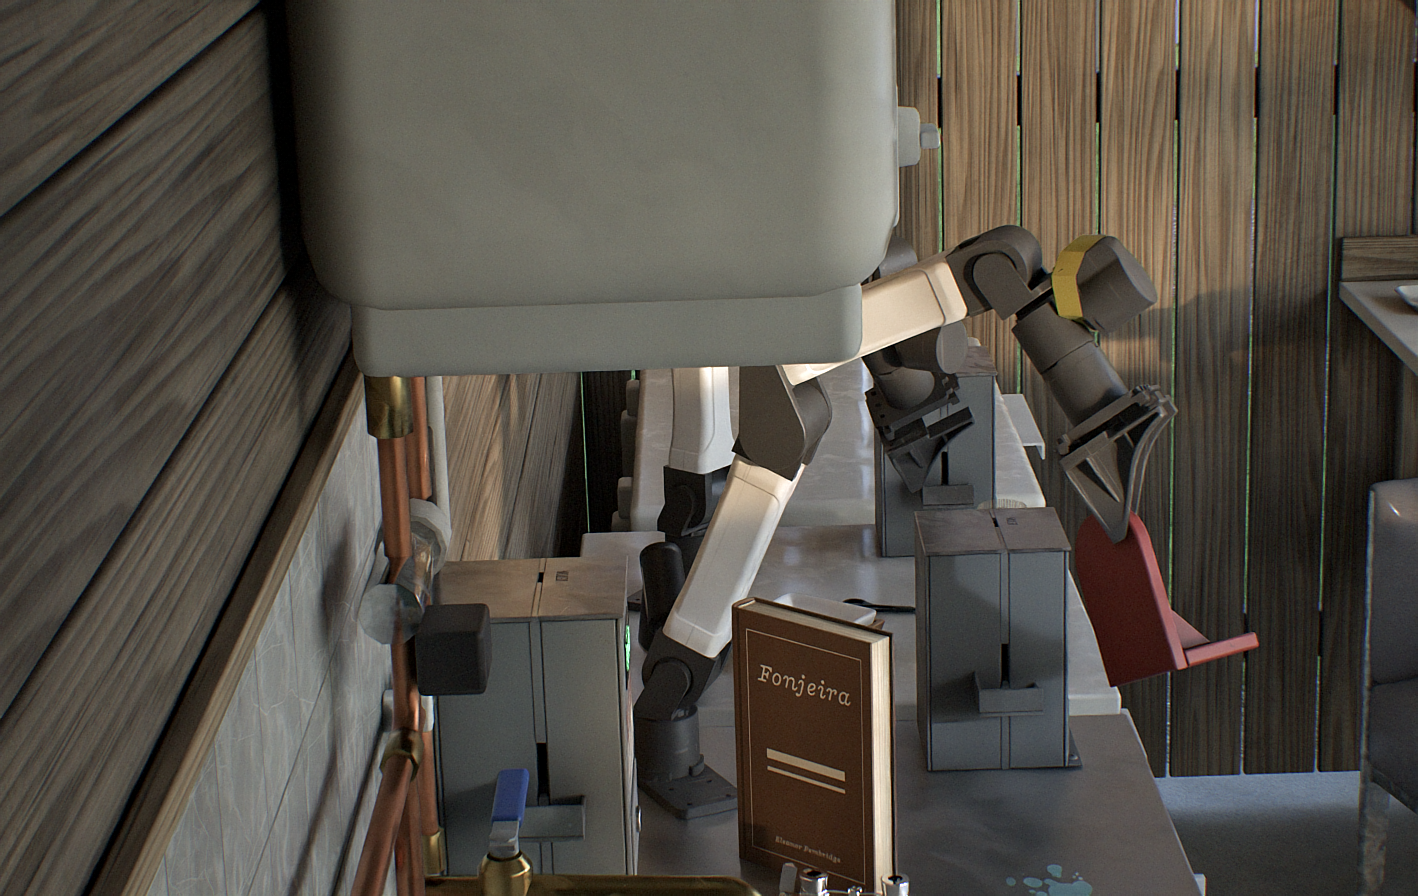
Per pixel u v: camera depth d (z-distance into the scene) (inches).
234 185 49.87
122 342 39.98
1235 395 177.85
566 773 76.88
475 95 53.35
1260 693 183.29
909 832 99.61
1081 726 108.71
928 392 117.13
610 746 76.67
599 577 78.54
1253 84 172.55
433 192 53.85
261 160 52.98
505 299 54.98
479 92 53.34
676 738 103.52
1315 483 179.46
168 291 43.49
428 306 55.17
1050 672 103.78
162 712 41.98
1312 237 175.15
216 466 47.17
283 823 50.45
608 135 53.57
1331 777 189.56
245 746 46.72
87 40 38.12
